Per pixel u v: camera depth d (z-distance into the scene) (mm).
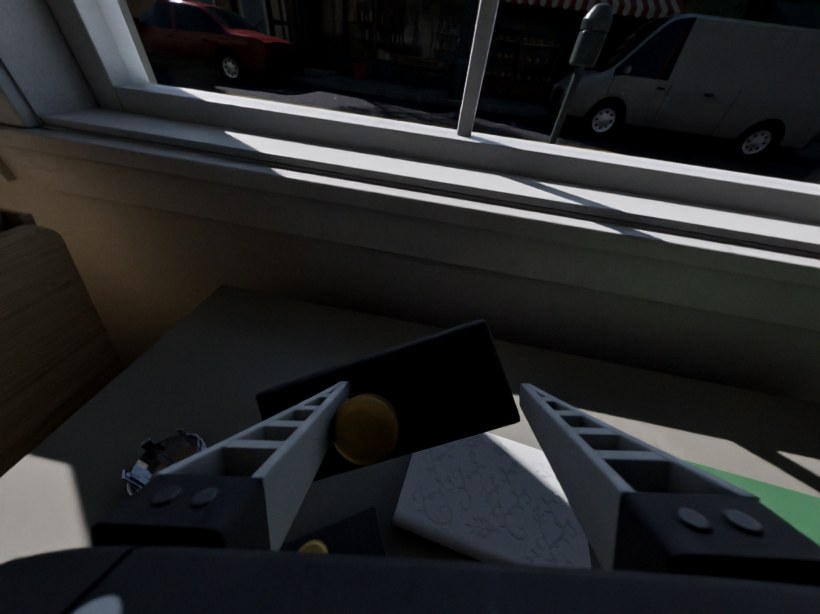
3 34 368
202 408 325
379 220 405
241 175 382
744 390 425
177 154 393
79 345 395
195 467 68
